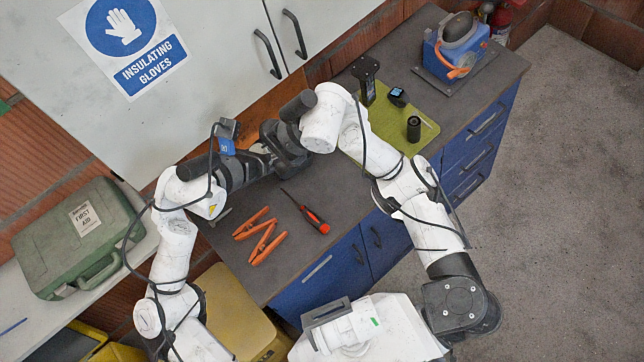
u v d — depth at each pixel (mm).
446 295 843
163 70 831
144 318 899
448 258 884
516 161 2323
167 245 895
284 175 1405
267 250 1323
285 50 1010
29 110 963
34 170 1061
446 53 1401
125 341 1751
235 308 1594
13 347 1065
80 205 1112
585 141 2314
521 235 2148
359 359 824
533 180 2263
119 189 1184
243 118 1289
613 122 2338
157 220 893
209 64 893
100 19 697
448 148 1524
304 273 1375
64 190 1156
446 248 895
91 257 1057
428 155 1407
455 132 1432
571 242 2098
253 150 1098
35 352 1361
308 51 1063
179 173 848
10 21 618
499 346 1947
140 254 1123
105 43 726
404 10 1643
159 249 910
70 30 678
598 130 2330
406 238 1905
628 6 2231
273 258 1331
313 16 1000
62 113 754
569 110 2408
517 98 2492
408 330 834
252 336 1541
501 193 2258
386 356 816
